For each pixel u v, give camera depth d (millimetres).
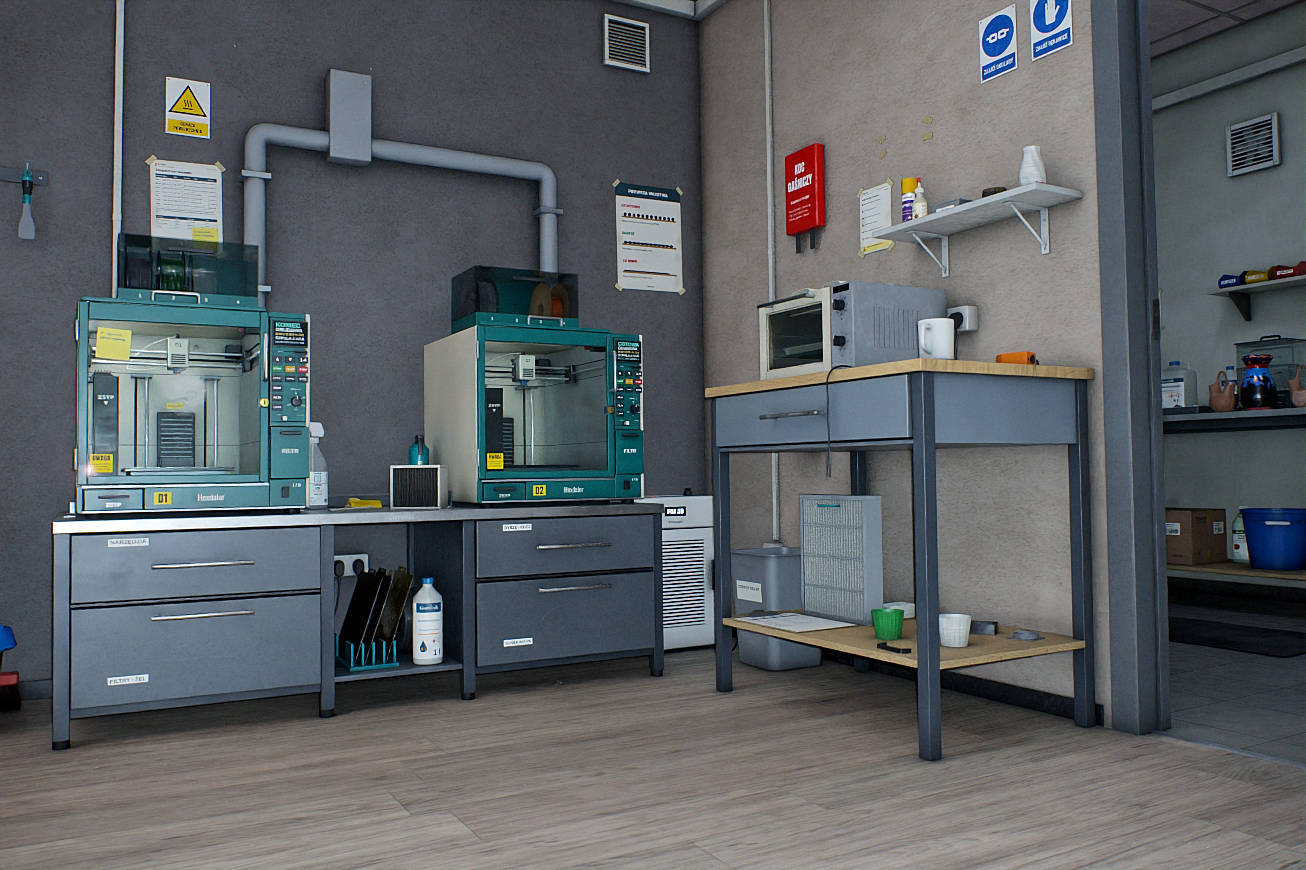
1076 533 2543
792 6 3669
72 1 3096
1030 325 2737
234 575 2617
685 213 4162
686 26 4199
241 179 3292
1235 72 4943
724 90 4057
